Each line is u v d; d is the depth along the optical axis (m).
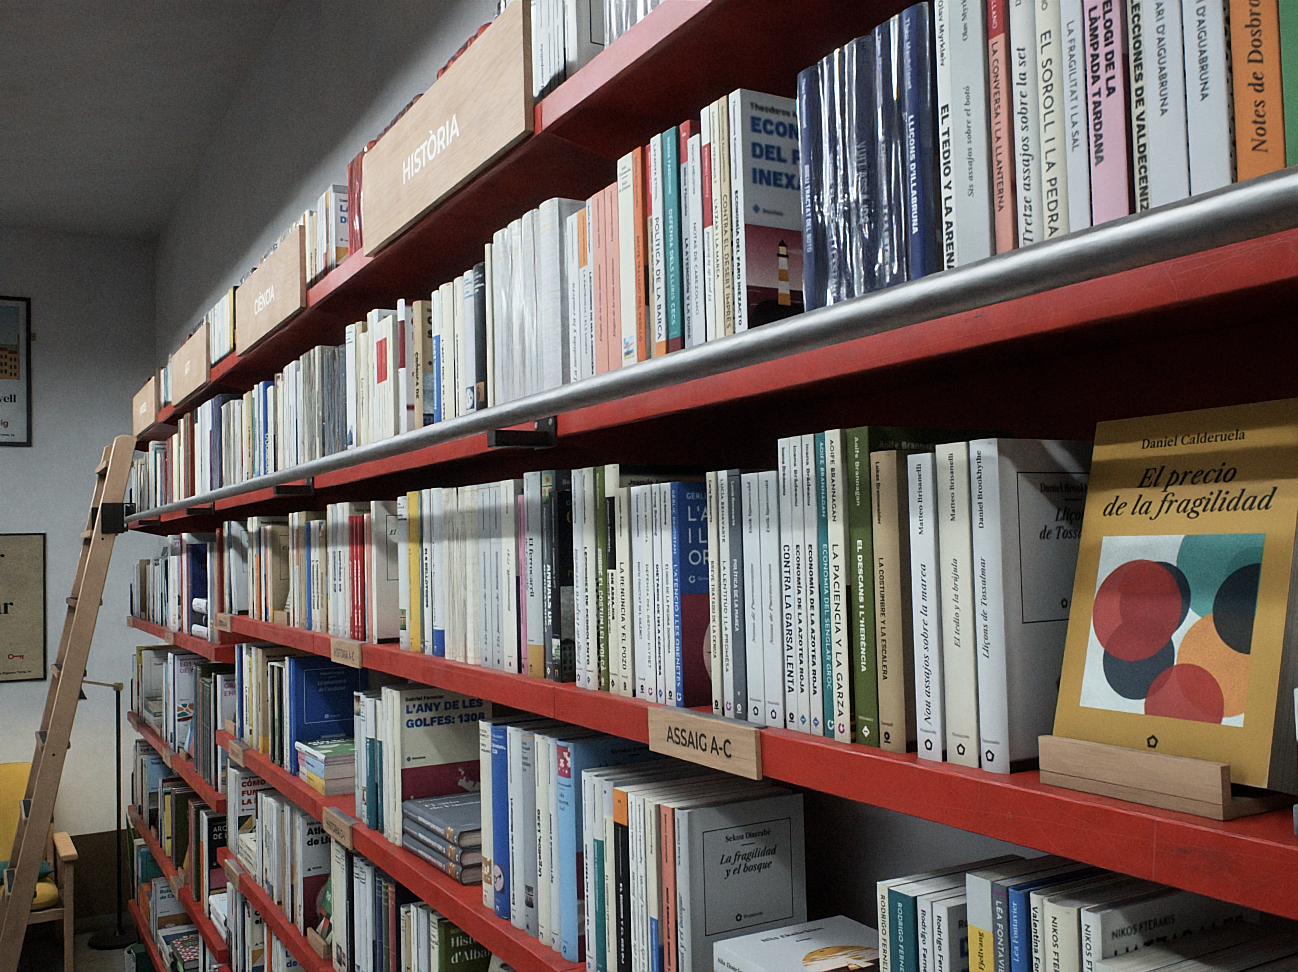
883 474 0.831
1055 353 0.973
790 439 0.931
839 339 0.739
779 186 1.010
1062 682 0.728
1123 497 0.725
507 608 1.421
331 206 2.309
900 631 0.821
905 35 0.811
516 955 1.348
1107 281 0.643
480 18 2.197
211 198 4.711
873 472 0.840
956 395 1.110
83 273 6.012
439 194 1.532
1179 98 0.624
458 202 1.651
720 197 1.018
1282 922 0.849
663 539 1.099
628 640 1.158
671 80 1.235
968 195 0.757
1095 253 0.561
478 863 1.588
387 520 1.915
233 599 2.932
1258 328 0.848
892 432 0.863
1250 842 0.571
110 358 6.054
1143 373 0.932
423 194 1.587
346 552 2.049
